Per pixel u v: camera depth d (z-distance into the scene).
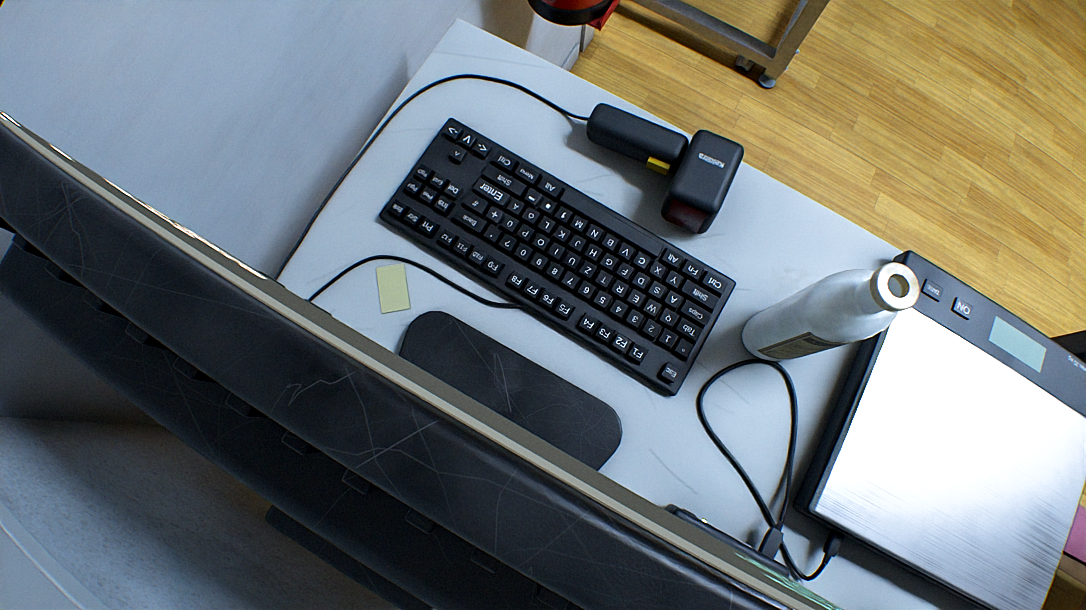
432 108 0.604
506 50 0.623
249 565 0.444
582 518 0.111
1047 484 0.488
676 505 0.521
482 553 0.137
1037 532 0.478
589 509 0.113
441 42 0.623
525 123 0.603
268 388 0.115
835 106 1.484
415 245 0.570
